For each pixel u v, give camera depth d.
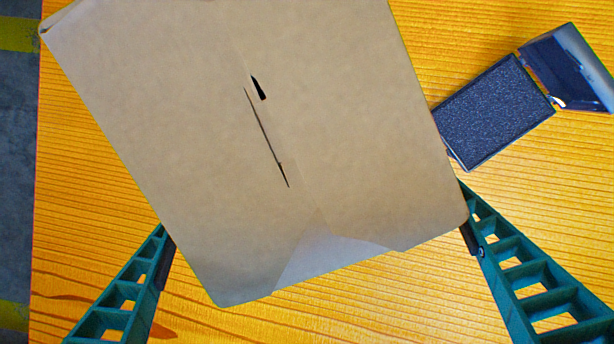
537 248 0.112
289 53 0.100
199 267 0.134
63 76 0.420
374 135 0.108
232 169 0.114
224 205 0.120
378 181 0.112
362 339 0.409
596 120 0.361
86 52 0.110
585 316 0.101
